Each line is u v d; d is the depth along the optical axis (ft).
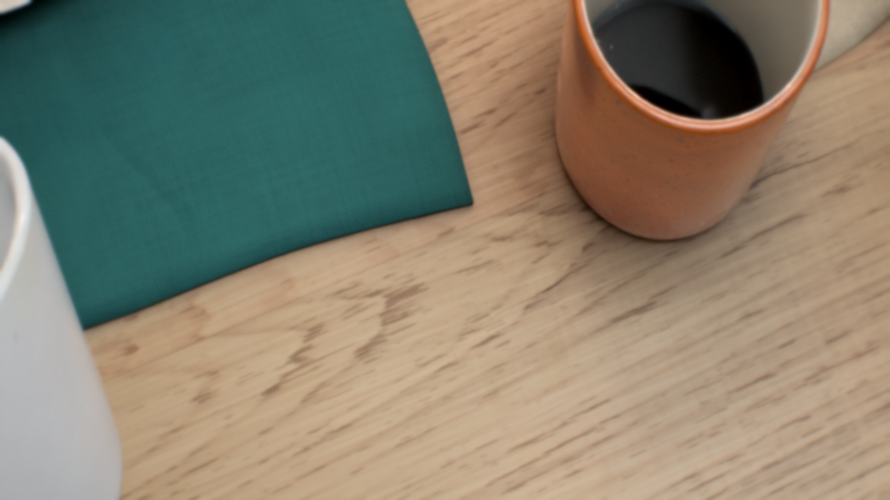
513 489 1.747
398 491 1.742
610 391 1.782
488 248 1.825
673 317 1.809
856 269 1.832
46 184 1.821
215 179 1.828
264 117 1.852
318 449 1.752
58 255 1.795
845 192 1.859
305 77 1.867
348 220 1.818
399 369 1.781
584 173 1.769
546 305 1.808
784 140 1.876
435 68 1.888
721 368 1.794
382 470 1.748
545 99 1.881
